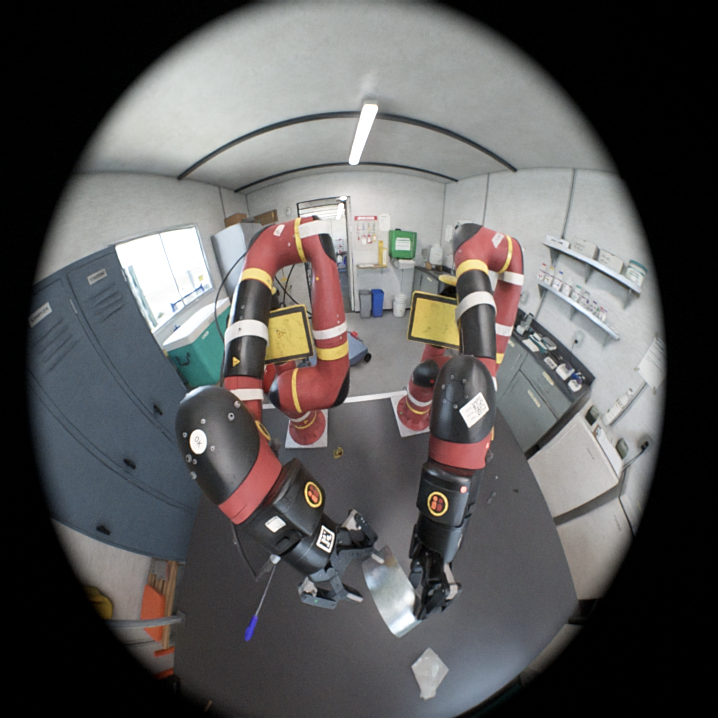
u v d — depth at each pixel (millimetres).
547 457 609
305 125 711
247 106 352
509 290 292
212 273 1403
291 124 642
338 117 645
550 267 647
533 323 1037
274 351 496
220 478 100
